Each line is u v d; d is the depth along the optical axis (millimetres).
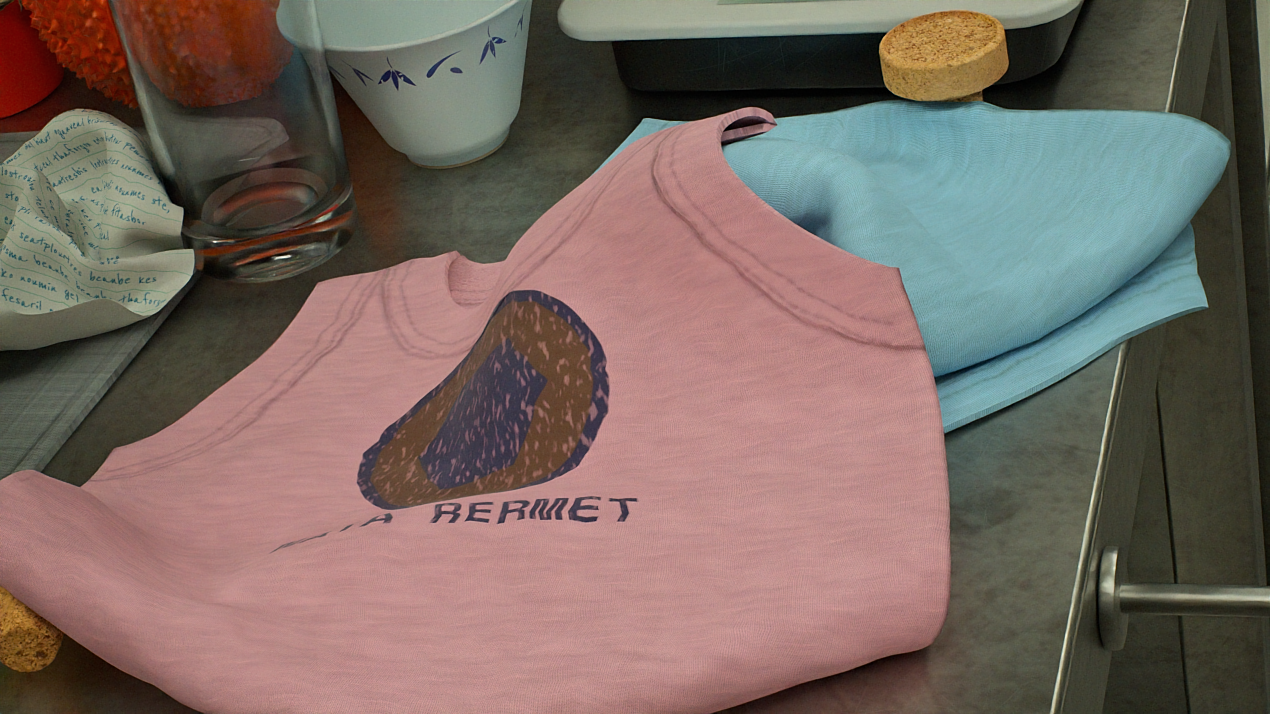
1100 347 597
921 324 580
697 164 580
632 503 547
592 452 573
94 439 669
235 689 514
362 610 534
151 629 526
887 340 565
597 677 498
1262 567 1102
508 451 585
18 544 543
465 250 718
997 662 508
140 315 702
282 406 652
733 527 535
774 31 729
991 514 553
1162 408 1037
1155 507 1155
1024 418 582
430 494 590
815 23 722
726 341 582
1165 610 548
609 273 601
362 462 615
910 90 676
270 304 715
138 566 549
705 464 558
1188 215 621
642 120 755
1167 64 724
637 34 747
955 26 690
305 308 697
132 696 563
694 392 579
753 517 536
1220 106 942
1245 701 1125
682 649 501
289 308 710
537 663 504
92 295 714
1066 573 529
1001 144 668
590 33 754
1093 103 713
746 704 514
